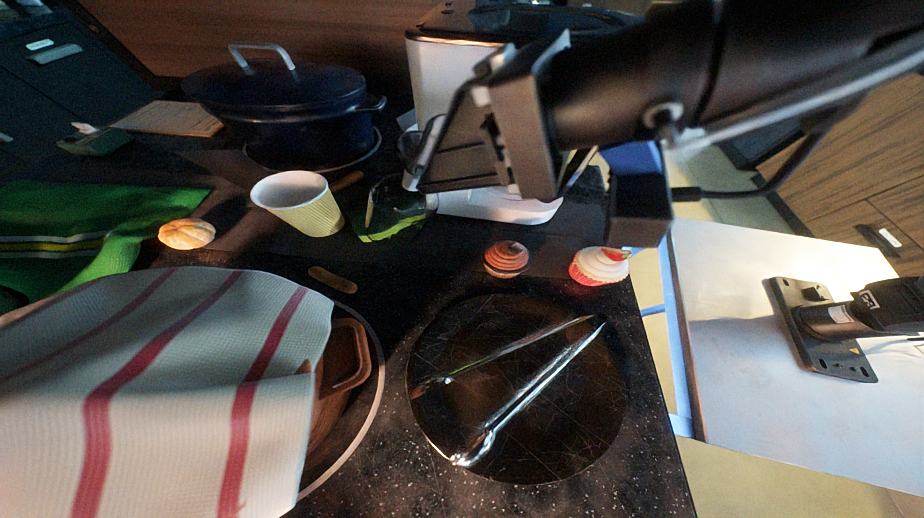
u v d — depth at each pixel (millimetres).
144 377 126
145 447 120
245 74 385
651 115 97
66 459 110
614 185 146
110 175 457
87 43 1154
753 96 93
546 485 230
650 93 99
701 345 355
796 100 90
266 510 138
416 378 268
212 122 559
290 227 390
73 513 108
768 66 85
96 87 1199
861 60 78
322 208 331
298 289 210
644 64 97
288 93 375
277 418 136
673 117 90
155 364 131
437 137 143
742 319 379
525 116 104
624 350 301
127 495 116
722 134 74
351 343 199
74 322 154
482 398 266
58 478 109
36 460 107
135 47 557
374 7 457
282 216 320
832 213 1359
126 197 416
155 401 117
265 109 374
